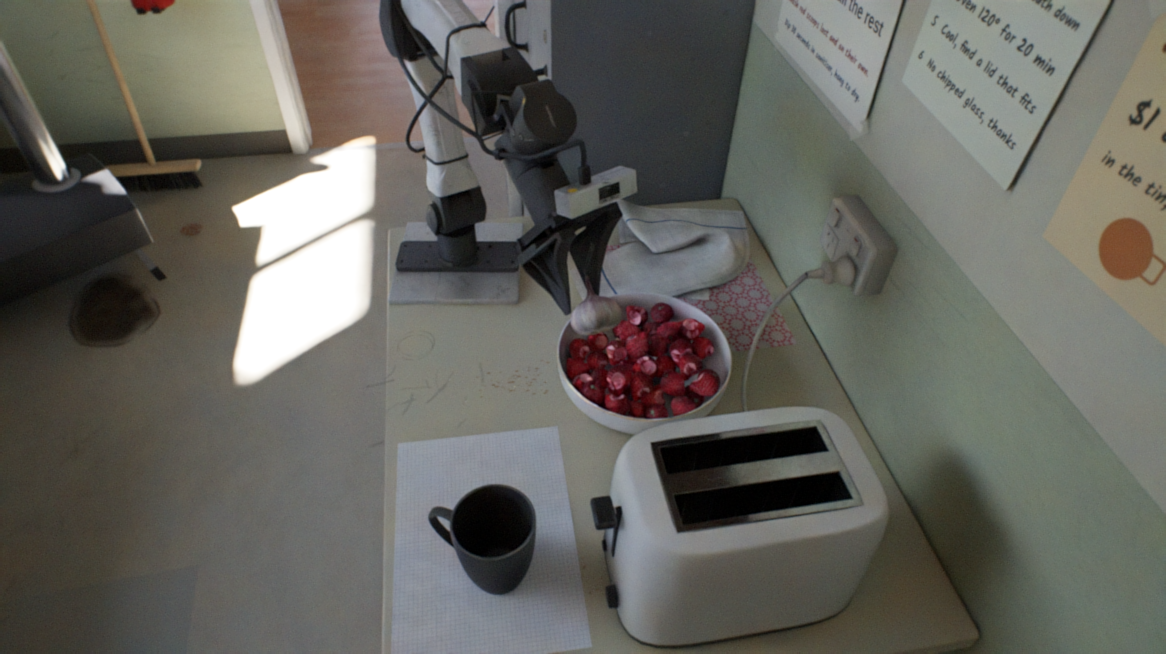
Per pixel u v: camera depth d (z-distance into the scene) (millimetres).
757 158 1280
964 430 802
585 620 806
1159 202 543
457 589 828
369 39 3574
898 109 858
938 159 796
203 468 1808
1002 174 695
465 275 1198
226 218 2530
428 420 998
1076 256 621
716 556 664
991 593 787
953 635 804
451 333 1117
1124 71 565
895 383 927
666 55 1251
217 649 1500
